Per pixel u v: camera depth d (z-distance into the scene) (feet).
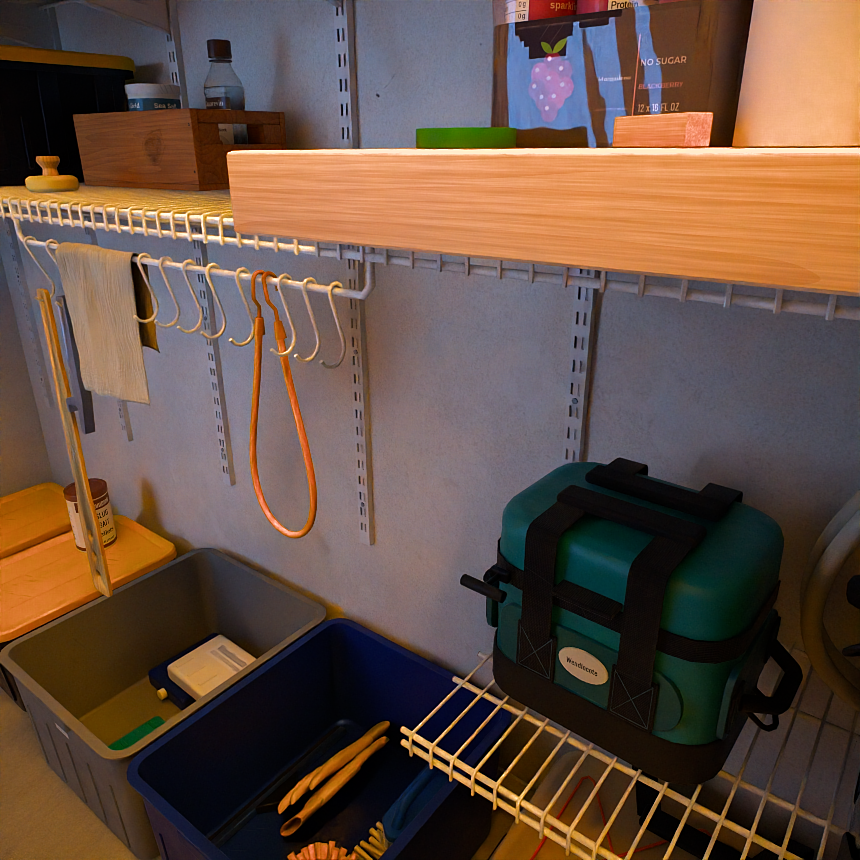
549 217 1.136
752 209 0.953
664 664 1.993
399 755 4.423
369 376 3.818
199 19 3.781
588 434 3.085
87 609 4.614
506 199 1.173
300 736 4.410
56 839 4.033
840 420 2.446
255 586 4.982
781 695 2.046
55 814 4.184
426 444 3.711
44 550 5.505
